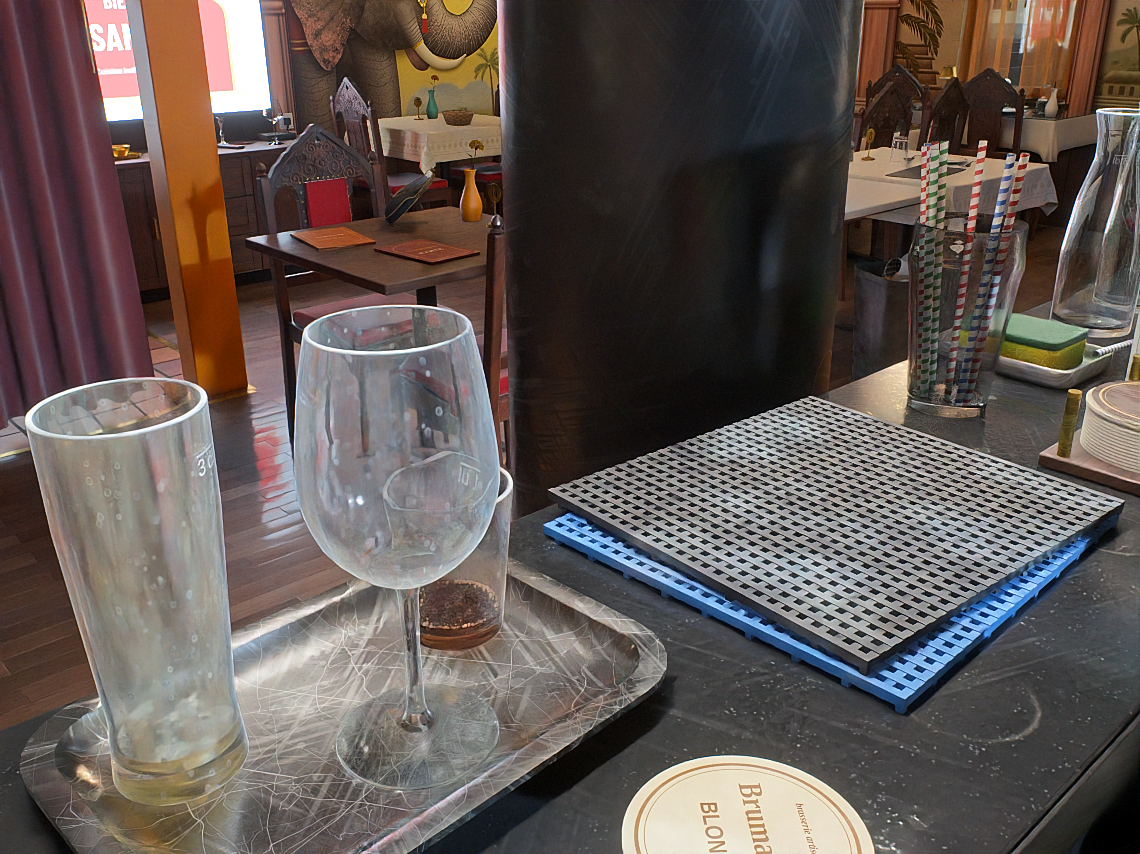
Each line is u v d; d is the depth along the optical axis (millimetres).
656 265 797
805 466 700
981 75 5935
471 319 4915
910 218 3935
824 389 920
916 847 408
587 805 431
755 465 703
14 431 3658
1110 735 471
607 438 862
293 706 486
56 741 443
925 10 7122
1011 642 538
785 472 691
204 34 5321
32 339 3510
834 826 416
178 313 3870
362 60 6022
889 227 5316
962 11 6937
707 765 449
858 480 680
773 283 817
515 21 802
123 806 424
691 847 406
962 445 776
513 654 524
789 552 596
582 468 885
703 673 515
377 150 5472
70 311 3558
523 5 788
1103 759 458
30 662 2370
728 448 728
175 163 3631
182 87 3576
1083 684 505
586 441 873
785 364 853
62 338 3565
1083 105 6531
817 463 704
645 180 775
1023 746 463
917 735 471
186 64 3564
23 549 2863
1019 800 432
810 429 762
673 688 504
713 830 414
